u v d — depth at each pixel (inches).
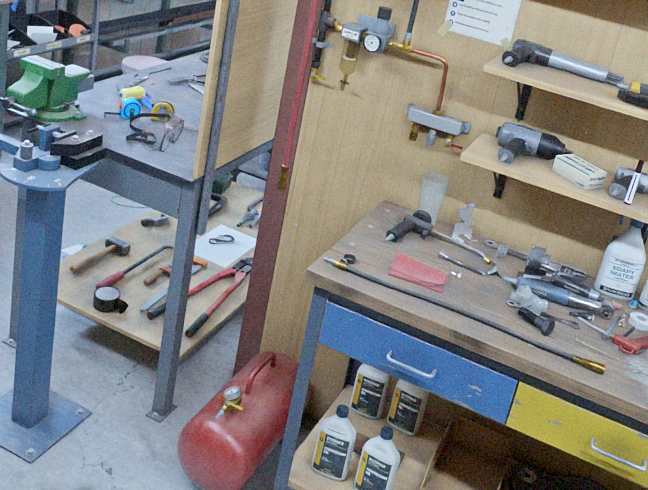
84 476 97.50
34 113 97.45
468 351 78.55
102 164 102.73
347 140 101.83
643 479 74.33
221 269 130.10
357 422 102.87
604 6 85.87
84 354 117.96
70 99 106.66
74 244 144.84
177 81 127.82
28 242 94.44
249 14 96.01
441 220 99.27
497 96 92.80
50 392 109.01
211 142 96.20
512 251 93.96
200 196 99.50
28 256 94.99
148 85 123.51
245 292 125.29
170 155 101.34
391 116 98.66
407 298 80.68
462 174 96.76
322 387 112.48
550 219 93.74
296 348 112.68
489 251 93.85
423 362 80.72
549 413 76.54
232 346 126.45
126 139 101.65
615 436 74.43
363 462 90.46
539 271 88.13
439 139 96.87
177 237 100.67
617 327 83.43
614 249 87.85
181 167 98.71
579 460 99.49
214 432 93.80
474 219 97.51
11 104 98.42
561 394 75.71
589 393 73.18
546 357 75.74
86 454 100.71
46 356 100.75
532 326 80.37
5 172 89.18
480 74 92.99
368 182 102.05
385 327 81.52
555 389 75.84
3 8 158.08
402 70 96.68
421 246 91.69
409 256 88.93
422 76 95.85
